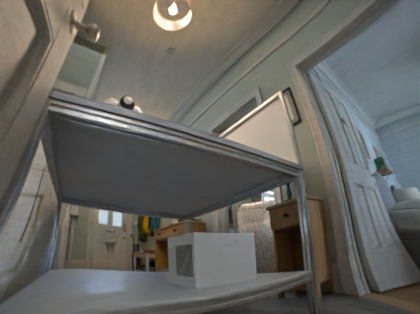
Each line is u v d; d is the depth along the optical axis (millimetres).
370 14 1449
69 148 792
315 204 1404
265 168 1007
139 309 465
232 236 941
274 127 1401
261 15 2268
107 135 738
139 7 2097
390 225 1706
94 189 1292
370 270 1216
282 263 1451
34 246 1312
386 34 2558
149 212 1874
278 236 1525
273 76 2188
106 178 1124
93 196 1438
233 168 1081
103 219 4529
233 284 818
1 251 1233
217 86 3158
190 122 3609
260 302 1264
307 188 1642
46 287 675
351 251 1236
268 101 1459
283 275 912
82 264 3827
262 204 2513
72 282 744
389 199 2347
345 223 1308
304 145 1740
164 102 3841
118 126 628
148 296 563
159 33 2459
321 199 1456
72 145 773
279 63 2133
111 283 778
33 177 1445
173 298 549
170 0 2056
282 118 1352
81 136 722
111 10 2101
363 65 2965
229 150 872
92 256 4035
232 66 2920
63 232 1666
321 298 1132
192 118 3638
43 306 455
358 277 1172
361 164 1854
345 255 1232
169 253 990
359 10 1453
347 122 2070
